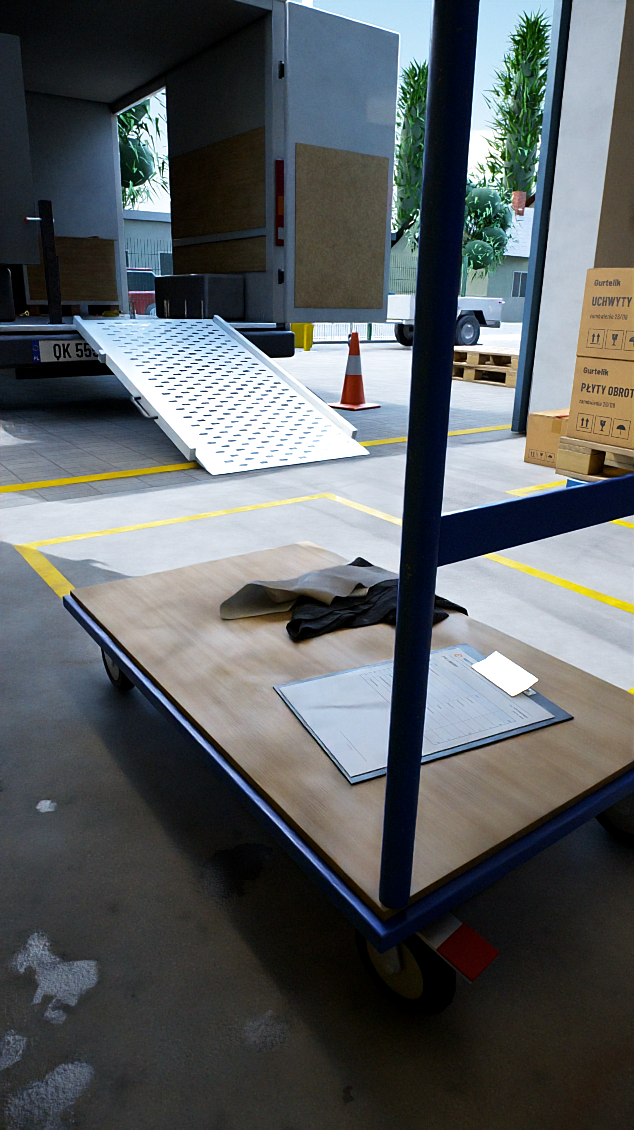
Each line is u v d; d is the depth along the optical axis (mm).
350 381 4780
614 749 845
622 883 889
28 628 1552
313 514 2421
